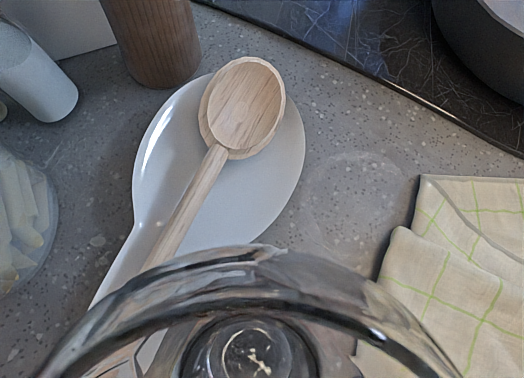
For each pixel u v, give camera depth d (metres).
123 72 0.225
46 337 0.170
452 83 0.224
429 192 0.192
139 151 0.181
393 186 0.204
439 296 0.168
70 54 0.226
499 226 0.195
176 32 0.181
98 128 0.211
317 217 0.196
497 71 0.202
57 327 0.171
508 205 0.200
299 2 0.243
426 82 0.223
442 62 0.230
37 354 0.167
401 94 0.225
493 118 0.216
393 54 0.230
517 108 0.219
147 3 0.154
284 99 0.194
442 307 0.167
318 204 0.199
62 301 0.176
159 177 0.186
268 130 0.187
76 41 0.217
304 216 0.196
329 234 0.193
